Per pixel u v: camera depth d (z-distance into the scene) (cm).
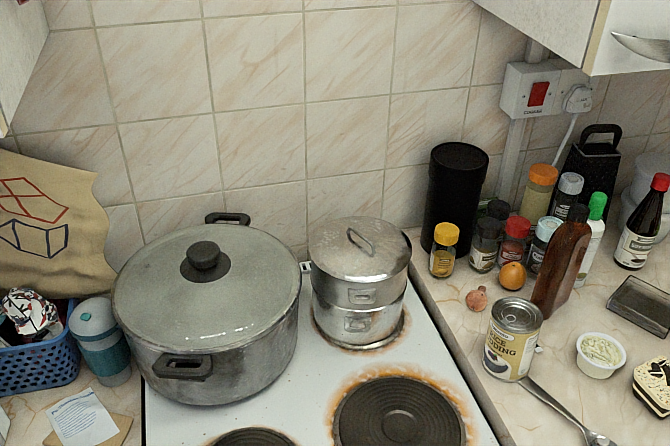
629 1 62.9
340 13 87.4
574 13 68.4
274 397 87.5
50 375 90.2
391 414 84.3
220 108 91.5
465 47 96.5
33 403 90.3
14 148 86.3
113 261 103.4
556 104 102.1
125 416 87.7
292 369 91.9
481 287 101.6
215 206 102.2
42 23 74.5
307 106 95.3
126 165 93.1
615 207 125.3
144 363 81.5
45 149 87.8
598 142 112.0
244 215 100.0
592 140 116.8
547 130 112.0
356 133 101.0
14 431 86.1
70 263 88.1
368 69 94.3
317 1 85.4
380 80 96.1
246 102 92.1
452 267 104.9
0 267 85.1
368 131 101.4
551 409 83.3
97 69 82.8
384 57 93.7
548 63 100.5
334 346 95.9
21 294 82.9
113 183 94.3
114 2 78.0
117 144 90.5
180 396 82.8
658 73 110.9
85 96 84.6
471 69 99.4
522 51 99.9
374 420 83.3
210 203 101.6
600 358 86.9
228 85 89.6
